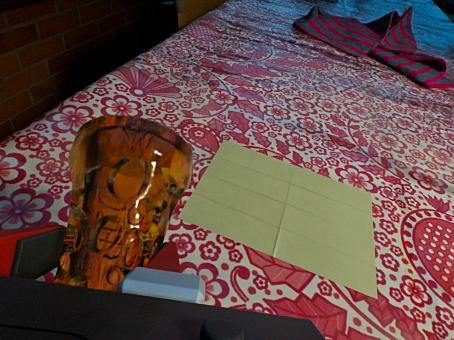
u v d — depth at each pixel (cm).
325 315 21.5
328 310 21.9
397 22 71.0
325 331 20.5
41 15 106.6
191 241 24.0
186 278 6.4
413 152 40.0
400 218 30.3
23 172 25.9
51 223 22.8
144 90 39.1
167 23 66.7
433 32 94.8
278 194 29.6
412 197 33.1
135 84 39.3
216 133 35.2
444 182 36.2
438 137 44.3
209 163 31.2
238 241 24.8
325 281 23.6
